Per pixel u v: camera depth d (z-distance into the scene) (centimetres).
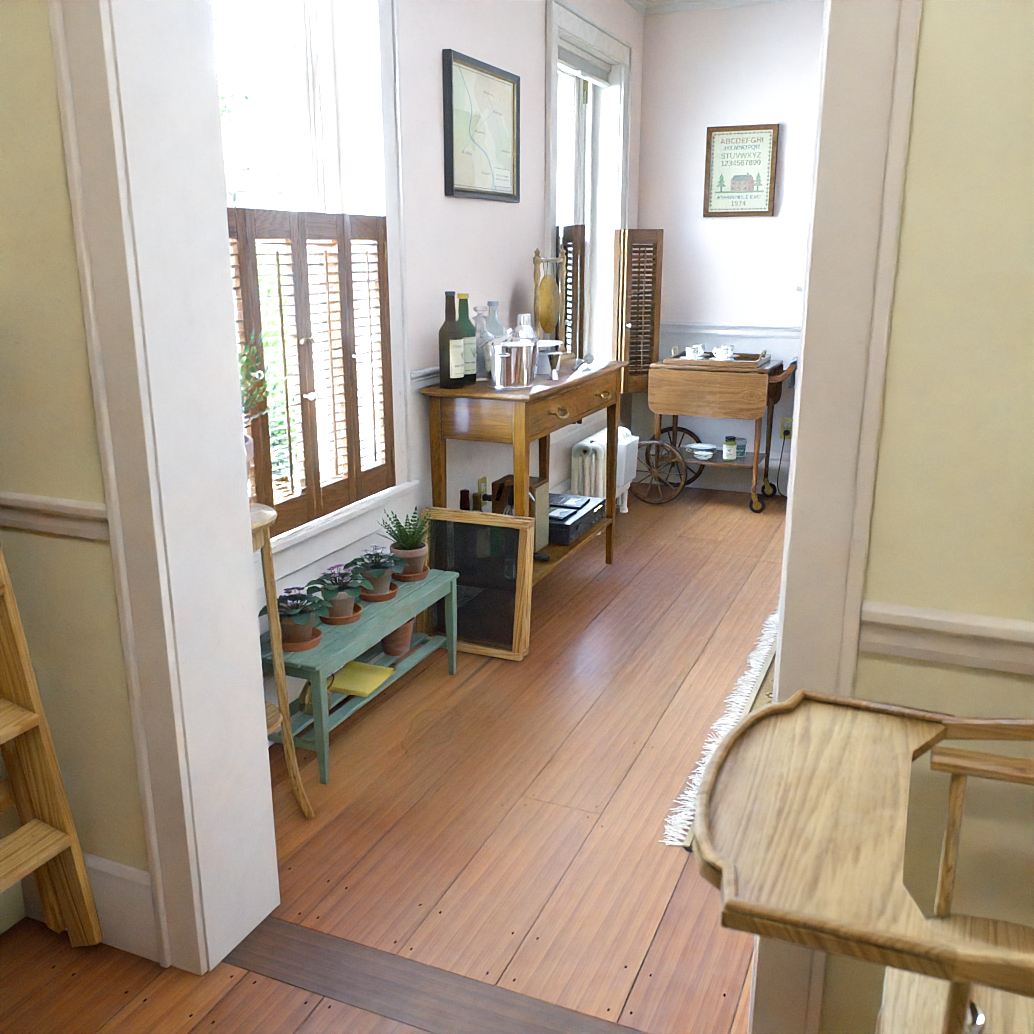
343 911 195.7
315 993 174.3
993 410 105.5
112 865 182.2
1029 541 107.3
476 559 316.3
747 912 77.4
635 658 316.2
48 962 181.8
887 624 113.5
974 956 71.7
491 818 227.5
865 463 109.5
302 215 249.2
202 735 170.5
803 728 107.8
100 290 147.8
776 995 132.0
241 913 186.4
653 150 508.1
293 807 232.1
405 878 205.9
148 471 153.1
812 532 114.7
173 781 168.3
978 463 107.4
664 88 498.4
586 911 195.5
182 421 157.8
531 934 189.0
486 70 335.2
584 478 449.0
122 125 140.7
